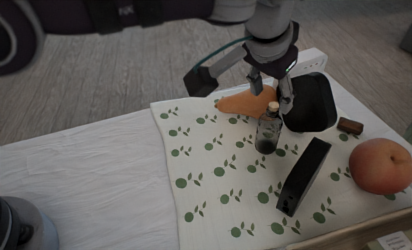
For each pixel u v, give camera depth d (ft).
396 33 6.934
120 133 1.698
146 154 1.571
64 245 1.220
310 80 1.378
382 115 4.917
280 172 1.435
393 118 4.851
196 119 1.744
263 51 0.821
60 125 5.145
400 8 7.916
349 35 6.987
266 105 1.560
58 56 6.968
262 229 1.223
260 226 1.233
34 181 1.473
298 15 7.943
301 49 6.623
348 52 6.430
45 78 6.289
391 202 1.283
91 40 7.489
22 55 0.477
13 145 1.670
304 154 1.114
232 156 1.525
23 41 0.461
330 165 1.450
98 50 7.078
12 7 0.427
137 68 6.385
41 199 1.393
